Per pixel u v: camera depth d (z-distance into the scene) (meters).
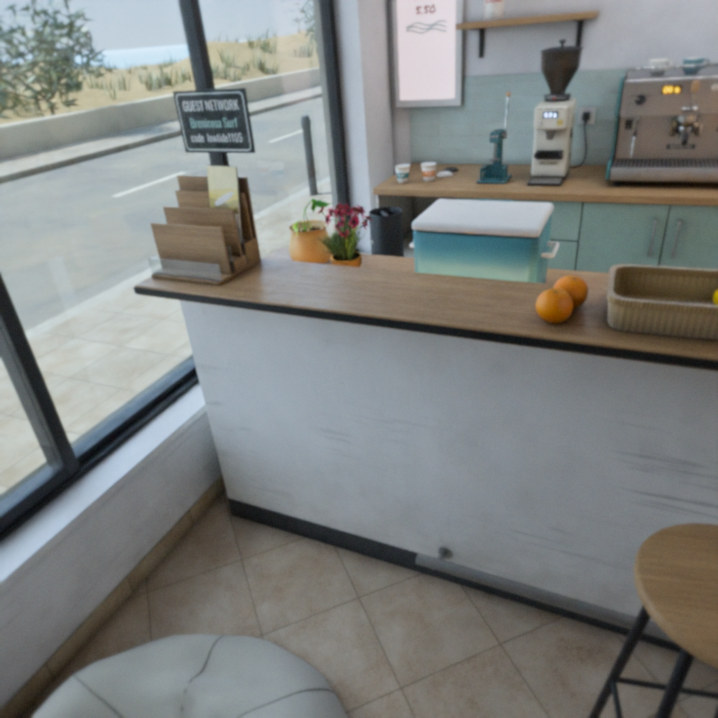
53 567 1.707
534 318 1.293
